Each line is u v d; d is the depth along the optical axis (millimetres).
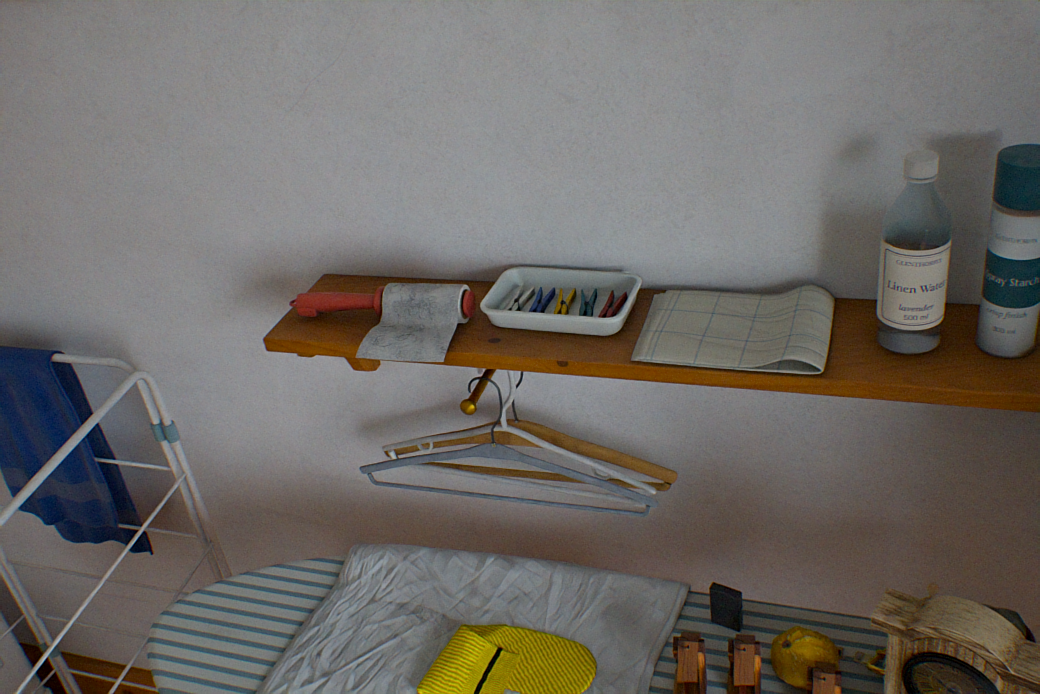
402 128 1263
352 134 1292
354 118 1278
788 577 1455
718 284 1235
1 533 2105
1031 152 963
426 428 1533
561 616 1259
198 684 1253
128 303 1600
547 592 1292
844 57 1044
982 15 980
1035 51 982
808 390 1073
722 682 1147
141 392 1563
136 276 1561
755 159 1134
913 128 1059
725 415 1337
